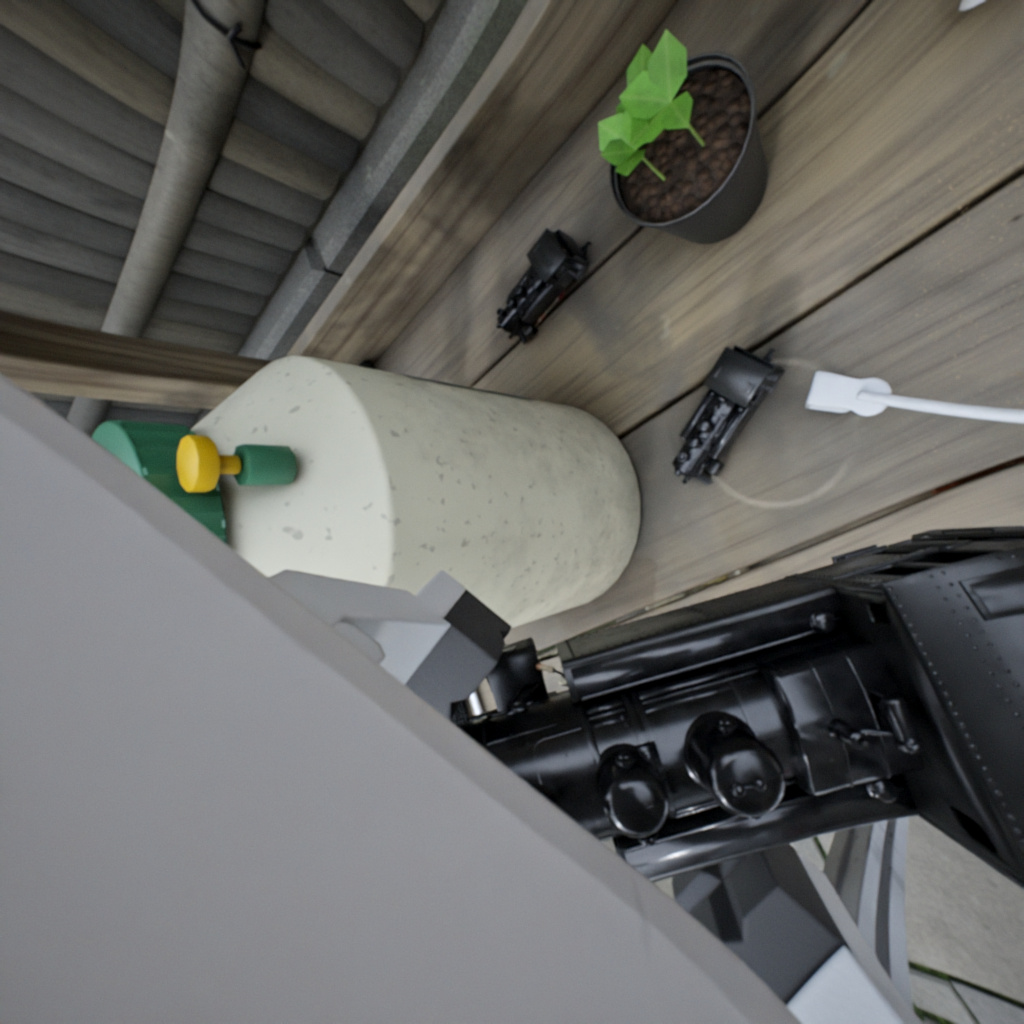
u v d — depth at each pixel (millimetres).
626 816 61
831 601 74
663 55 278
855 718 66
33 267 644
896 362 327
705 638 74
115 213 611
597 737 71
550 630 501
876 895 529
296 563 240
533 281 450
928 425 318
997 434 301
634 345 435
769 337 376
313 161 639
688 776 69
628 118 303
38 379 466
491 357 534
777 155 364
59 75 519
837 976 70
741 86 315
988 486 304
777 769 60
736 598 83
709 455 369
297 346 593
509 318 472
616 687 73
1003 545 69
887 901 538
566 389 478
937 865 1029
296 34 528
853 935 74
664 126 287
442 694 74
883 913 526
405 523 249
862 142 336
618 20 397
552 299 461
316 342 582
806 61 356
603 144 315
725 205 337
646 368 429
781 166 363
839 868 558
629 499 416
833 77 346
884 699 64
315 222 716
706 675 74
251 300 787
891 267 327
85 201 594
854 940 73
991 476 303
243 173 620
